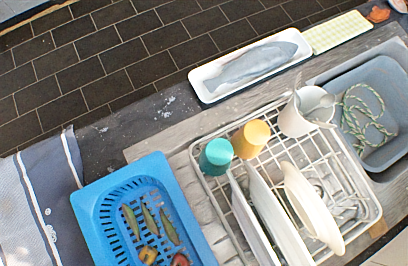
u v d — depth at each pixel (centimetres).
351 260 49.7
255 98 60.1
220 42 172.2
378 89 78.2
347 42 66.6
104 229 45.7
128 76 162.2
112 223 49.2
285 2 185.8
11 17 162.8
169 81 161.9
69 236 49.5
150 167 45.3
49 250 48.2
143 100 59.4
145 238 49.7
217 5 182.3
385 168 59.6
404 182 54.8
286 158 56.9
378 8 71.3
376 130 75.8
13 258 47.4
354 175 55.1
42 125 150.5
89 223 42.4
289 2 185.9
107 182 44.5
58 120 151.8
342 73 73.2
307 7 185.2
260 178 32.4
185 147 56.6
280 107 60.7
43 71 161.9
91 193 43.9
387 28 68.7
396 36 68.0
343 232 50.3
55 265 47.2
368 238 50.9
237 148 51.8
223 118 58.3
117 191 52.9
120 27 174.0
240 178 55.2
